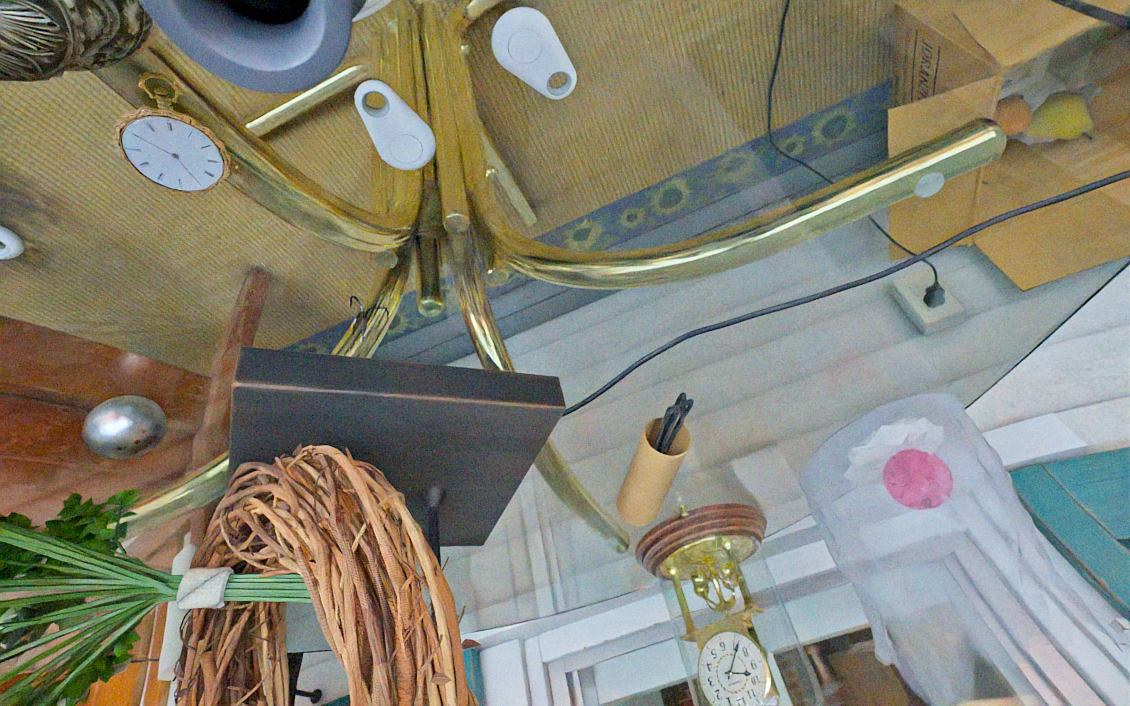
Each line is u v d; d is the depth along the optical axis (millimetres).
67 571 414
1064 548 883
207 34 127
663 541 765
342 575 324
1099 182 459
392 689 297
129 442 418
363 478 358
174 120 304
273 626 513
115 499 490
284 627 525
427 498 537
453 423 479
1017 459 955
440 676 297
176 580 417
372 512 340
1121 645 859
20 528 421
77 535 467
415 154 335
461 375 477
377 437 473
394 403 447
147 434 425
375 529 334
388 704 283
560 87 332
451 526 601
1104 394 1036
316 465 412
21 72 233
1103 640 863
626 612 1087
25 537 382
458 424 481
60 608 455
